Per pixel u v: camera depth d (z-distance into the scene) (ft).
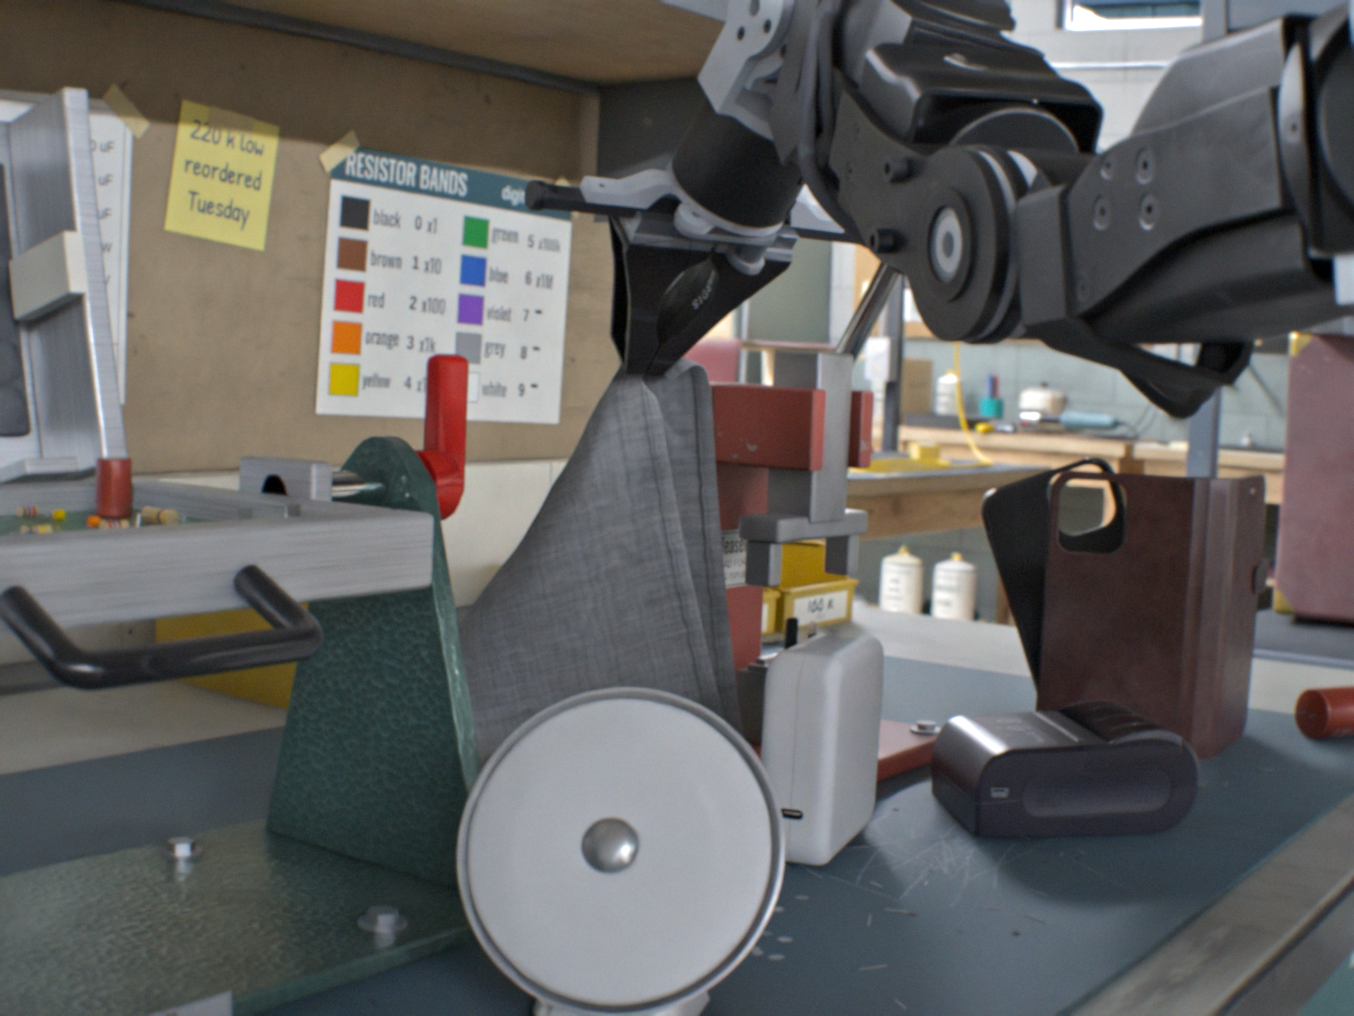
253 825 2.255
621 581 2.670
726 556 2.938
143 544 1.495
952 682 3.695
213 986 1.661
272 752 2.785
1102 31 20.611
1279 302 1.297
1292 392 8.966
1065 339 1.543
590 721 1.705
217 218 3.821
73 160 2.094
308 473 1.911
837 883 2.214
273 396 4.021
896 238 1.775
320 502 1.864
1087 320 1.515
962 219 1.624
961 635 4.427
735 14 2.247
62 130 2.100
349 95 4.113
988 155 1.633
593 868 1.651
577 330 4.906
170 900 1.918
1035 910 2.114
